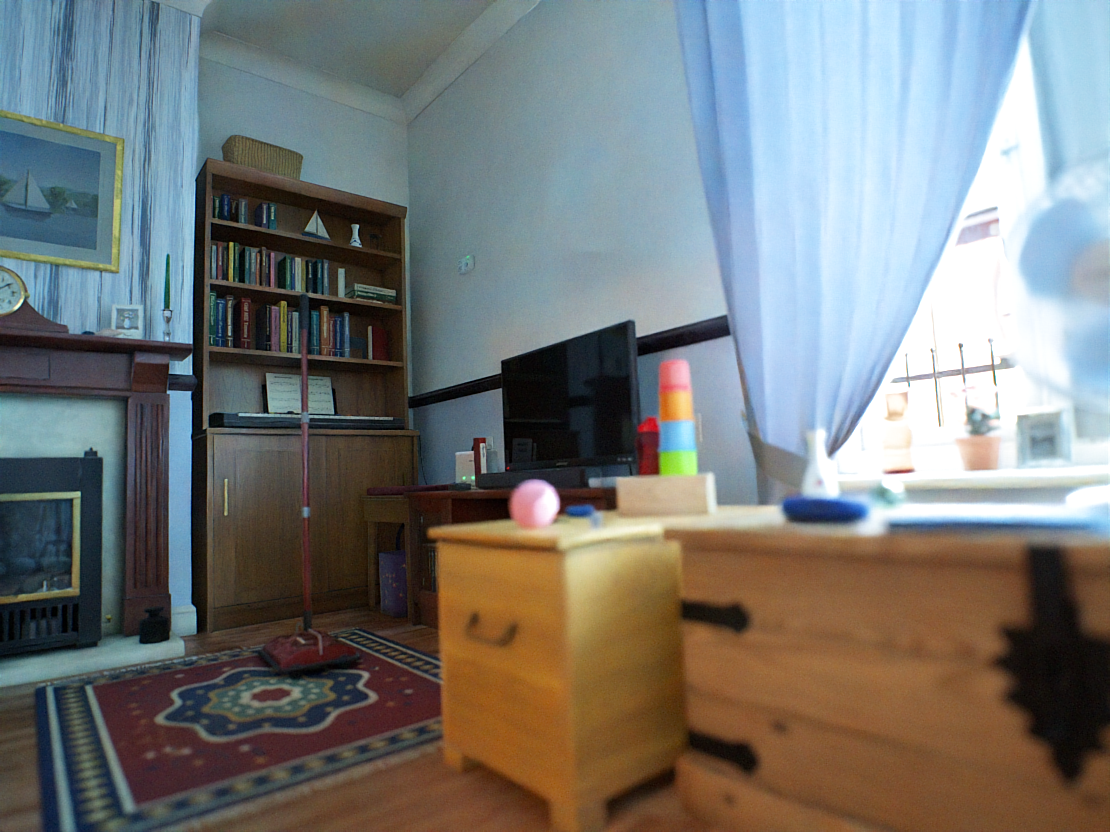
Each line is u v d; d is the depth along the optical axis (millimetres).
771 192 1608
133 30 2449
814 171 1544
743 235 1686
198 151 2826
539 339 2585
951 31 1289
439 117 3263
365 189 3340
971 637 706
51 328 2087
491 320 2851
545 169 2584
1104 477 1165
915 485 1423
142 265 2403
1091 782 618
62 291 2231
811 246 1540
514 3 2730
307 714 1481
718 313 1927
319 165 3189
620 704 1004
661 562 1097
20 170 2168
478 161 2968
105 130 2360
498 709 1079
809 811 830
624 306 2227
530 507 1106
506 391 2465
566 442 2162
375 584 2844
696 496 1277
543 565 996
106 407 2271
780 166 1614
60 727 1432
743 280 1679
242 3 2673
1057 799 638
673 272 2064
